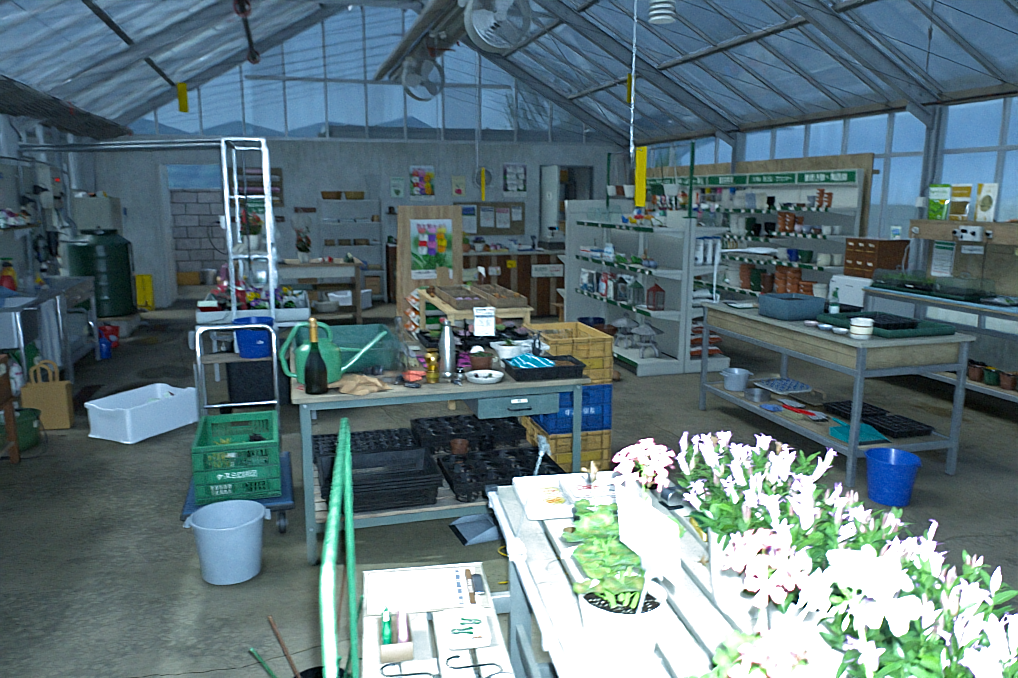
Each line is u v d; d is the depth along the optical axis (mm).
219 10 7530
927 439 4336
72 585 3110
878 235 7262
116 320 8408
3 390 4346
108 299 8418
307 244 8930
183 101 7010
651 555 1060
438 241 7716
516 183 11725
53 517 3763
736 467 1462
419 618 1900
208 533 3047
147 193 10360
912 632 1024
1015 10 5088
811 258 7642
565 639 1418
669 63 8596
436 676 2067
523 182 11753
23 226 6552
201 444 3589
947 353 4220
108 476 4309
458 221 7740
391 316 9933
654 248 7270
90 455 4654
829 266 7378
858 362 4041
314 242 11072
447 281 6559
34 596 3026
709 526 1472
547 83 11619
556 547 1805
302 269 8928
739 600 1478
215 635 2759
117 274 8450
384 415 5498
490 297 5768
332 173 10968
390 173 11189
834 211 7214
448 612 1893
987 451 4739
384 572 2124
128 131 9816
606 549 1286
